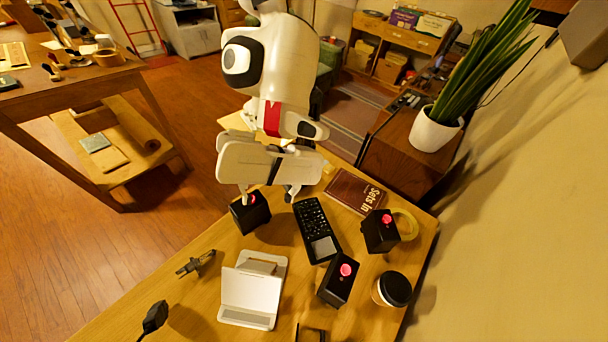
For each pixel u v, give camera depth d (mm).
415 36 2341
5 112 770
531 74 779
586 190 262
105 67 952
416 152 765
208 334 400
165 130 1321
